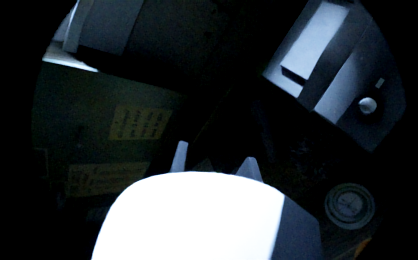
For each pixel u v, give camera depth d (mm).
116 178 439
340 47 134
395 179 246
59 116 245
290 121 401
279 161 412
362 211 278
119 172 428
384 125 141
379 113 142
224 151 531
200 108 512
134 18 288
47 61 183
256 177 75
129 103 308
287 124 405
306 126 375
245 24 438
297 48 197
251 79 446
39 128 232
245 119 486
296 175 382
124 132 347
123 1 257
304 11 199
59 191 349
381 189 263
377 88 146
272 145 398
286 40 215
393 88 135
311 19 186
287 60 205
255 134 461
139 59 357
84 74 228
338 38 134
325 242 323
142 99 318
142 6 287
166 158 688
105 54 295
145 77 316
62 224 440
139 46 337
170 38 361
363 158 295
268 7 434
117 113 306
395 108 134
